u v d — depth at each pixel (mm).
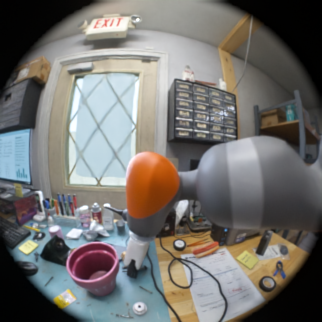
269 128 827
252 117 914
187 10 436
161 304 181
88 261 245
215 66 803
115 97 734
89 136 730
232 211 105
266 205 82
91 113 717
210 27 568
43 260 218
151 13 485
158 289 226
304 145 455
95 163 755
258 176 89
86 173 746
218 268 292
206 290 215
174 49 730
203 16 469
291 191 70
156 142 785
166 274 289
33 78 440
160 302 188
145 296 205
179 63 751
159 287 237
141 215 219
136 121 764
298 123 520
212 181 123
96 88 700
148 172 203
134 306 163
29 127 542
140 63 731
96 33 474
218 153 132
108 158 767
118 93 734
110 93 724
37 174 644
